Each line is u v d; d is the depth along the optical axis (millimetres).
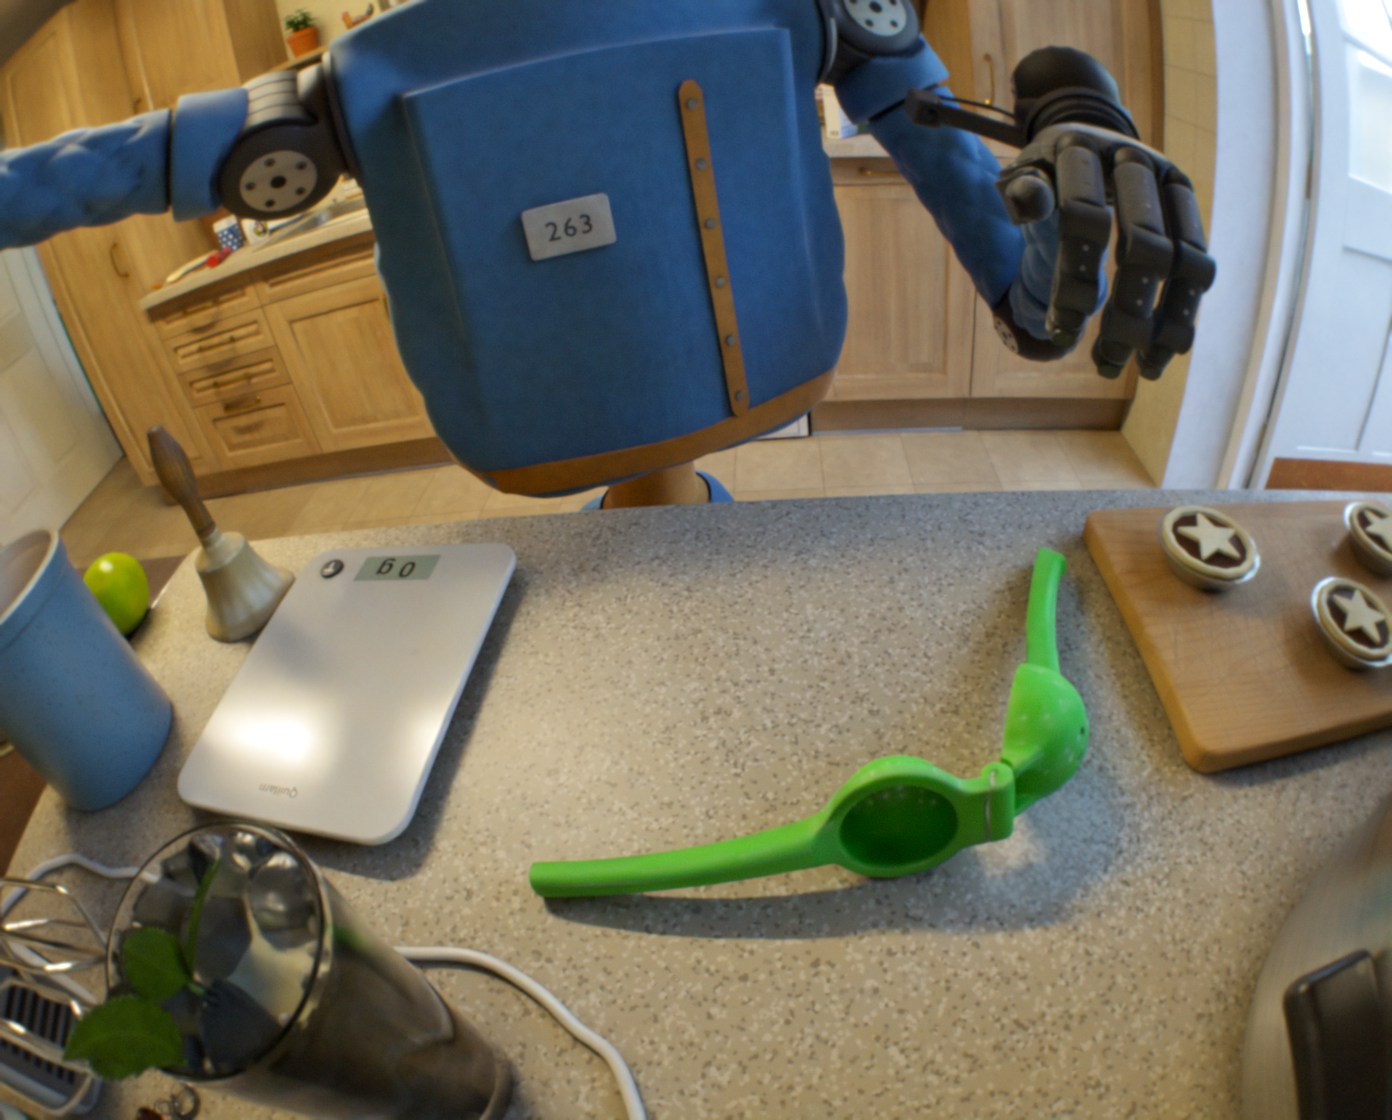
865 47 489
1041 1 1191
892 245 1731
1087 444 2028
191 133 365
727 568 452
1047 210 211
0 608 348
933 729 345
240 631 469
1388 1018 99
